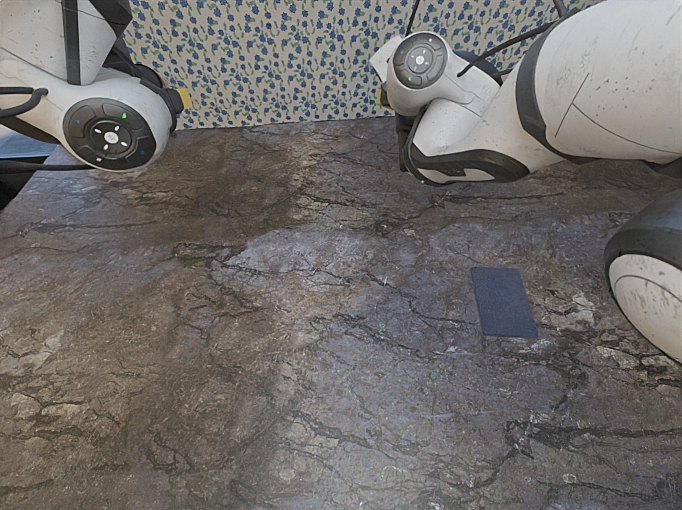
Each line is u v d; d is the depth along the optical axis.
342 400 0.521
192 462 0.475
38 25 0.261
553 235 0.718
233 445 0.487
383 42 0.860
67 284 0.673
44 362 0.573
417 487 0.450
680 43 0.152
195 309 0.630
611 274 0.180
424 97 0.434
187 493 0.453
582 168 0.854
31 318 0.627
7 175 2.006
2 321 0.625
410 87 0.411
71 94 0.273
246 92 0.938
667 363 0.543
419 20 0.821
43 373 0.561
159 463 0.475
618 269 0.170
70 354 0.581
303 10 0.786
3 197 2.101
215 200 0.817
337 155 0.918
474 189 0.816
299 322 0.607
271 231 0.748
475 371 0.544
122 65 0.407
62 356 0.579
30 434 0.504
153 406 0.524
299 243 0.724
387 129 0.991
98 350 0.584
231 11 0.777
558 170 0.852
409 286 0.648
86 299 0.650
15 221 0.791
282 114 1.008
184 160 0.923
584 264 0.669
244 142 0.969
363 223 0.756
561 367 0.544
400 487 0.450
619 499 0.436
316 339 0.585
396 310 0.617
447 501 0.440
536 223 0.741
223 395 0.531
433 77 0.400
